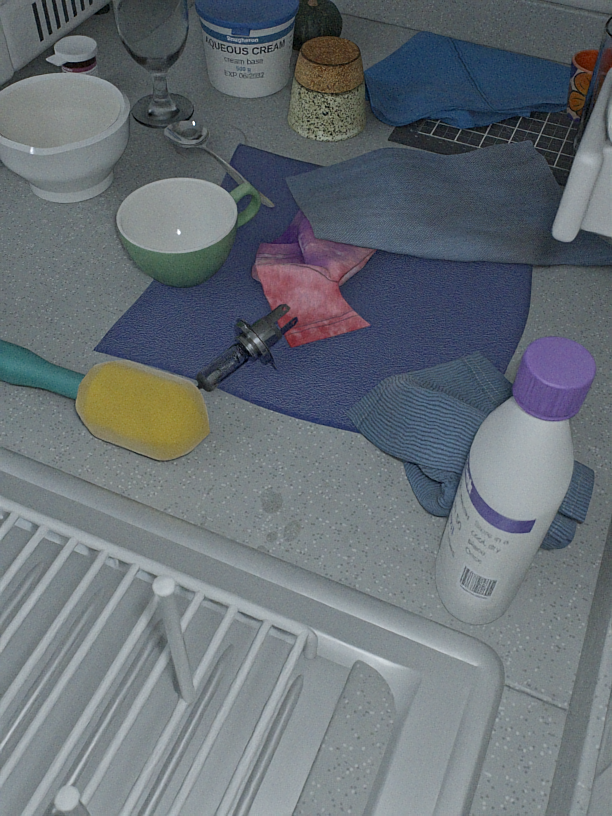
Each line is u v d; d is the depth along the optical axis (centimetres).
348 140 82.3
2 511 53.7
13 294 66.7
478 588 45.4
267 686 47.0
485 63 89.2
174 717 42.3
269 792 43.3
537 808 42.8
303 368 62.2
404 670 47.1
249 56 82.8
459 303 67.2
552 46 92.4
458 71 89.1
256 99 86.8
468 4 92.9
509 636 48.8
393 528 53.4
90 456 56.5
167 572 47.5
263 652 48.3
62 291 67.1
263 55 83.1
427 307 66.8
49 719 45.5
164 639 48.6
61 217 73.3
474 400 59.8
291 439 57.9
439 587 49.6
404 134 82.7
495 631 49.0
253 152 80.3
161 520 52.9
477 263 70.5
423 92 85.6
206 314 65.7
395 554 52.2
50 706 42.6
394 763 43.8
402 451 53.7
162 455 53.5
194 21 97.8
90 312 65.6
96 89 75.2
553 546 51.1
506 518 39.8
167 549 51.8
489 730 45.0
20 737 44.8
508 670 47.5
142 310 65.7
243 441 57.7
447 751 44.3
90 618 49.4
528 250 69.7
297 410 59.4
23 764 43.9
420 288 68.3
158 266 63.0
